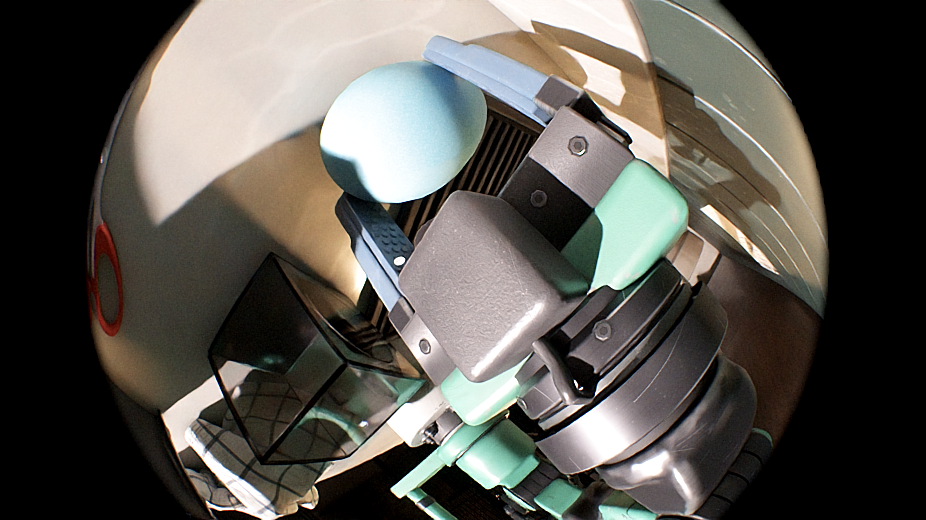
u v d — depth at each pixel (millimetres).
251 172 118
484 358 58
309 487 189
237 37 71
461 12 137
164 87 55
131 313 83
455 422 374
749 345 418
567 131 64
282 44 90
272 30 81
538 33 165
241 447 157
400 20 120
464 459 352
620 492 100
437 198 215
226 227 121
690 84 115
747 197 203
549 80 72
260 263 147
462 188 230
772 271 356
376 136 101
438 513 379
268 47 86
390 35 123
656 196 53
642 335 53
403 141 104
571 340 59
